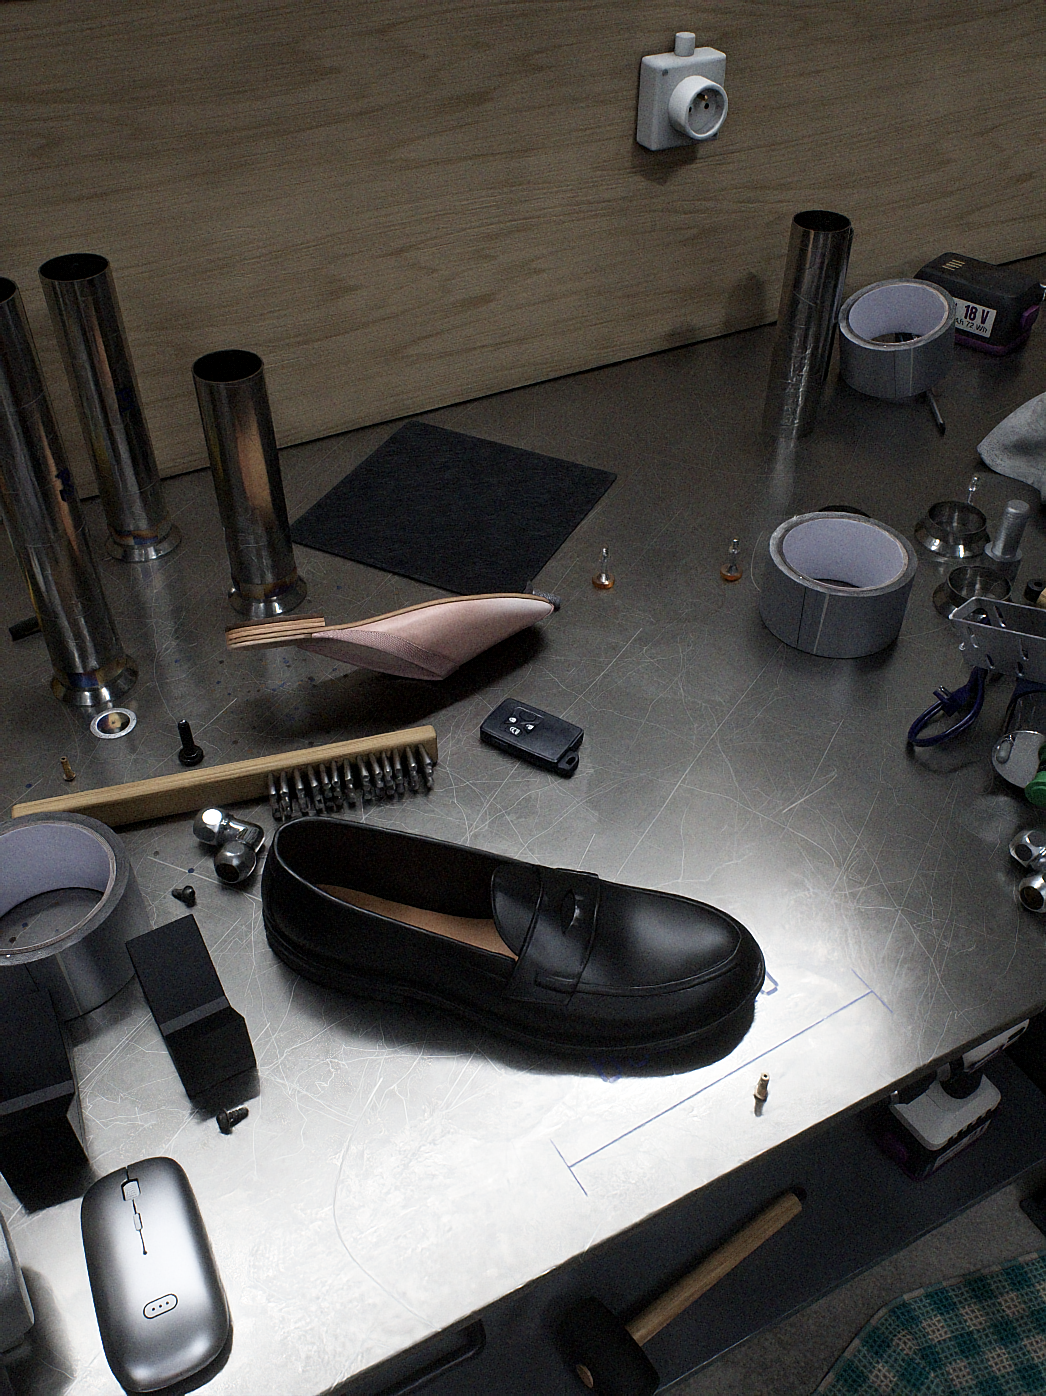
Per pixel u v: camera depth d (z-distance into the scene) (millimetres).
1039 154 1398
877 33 1197
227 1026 647
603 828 812
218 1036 649
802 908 764
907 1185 1367
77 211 950
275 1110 662
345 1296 591
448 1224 617
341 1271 599
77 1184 632
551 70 1062
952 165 1346
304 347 1110
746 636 960
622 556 1038
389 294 1118
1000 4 1246
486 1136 651
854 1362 1404
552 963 668
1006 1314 1445
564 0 1030
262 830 793
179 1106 664
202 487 1116
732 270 1290
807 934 749
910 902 767
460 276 1142
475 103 1048
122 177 950
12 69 872
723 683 919
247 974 727
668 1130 654
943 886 777
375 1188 630
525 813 822
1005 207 1424
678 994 670
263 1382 562
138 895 726
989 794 835
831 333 1228
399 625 855
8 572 1020
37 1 855
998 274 1307
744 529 1068
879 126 1267
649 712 895
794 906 765
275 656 941
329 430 1175
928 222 1381
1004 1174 1377
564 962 669
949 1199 1355
